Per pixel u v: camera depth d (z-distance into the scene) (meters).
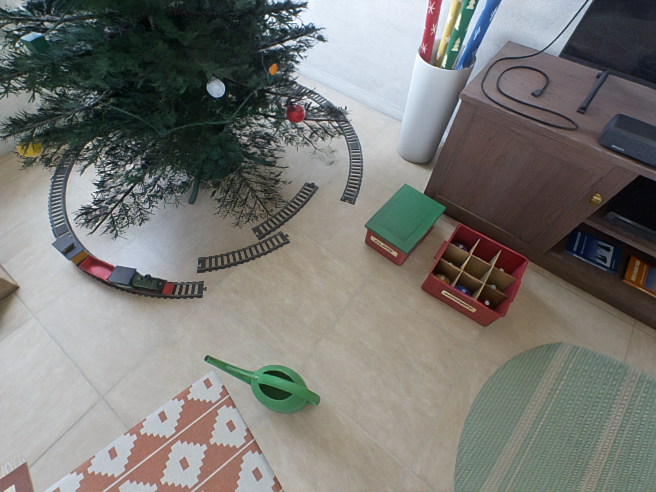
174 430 0.999
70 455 0.966
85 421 1.013
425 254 1.355
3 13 0.952
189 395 1.052
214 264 1.315
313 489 0.931
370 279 1.289
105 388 1.064
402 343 1.157
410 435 1.006
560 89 1.012
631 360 1.137
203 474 0.942
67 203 1.470
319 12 1.665
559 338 1.174
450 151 1.181
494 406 1.048
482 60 1.343
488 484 0.939
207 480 0.934
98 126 1.021
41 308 1.206
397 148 1.672
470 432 1.008
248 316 1.201
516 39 1.221
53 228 1.382
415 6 1.362
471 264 1.261
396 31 1.484
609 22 0.868
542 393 1.071
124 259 1.321
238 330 1.173
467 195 1.282
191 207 1.468
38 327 1.168
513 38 1.225
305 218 1.445
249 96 1.042
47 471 0.944
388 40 1.537
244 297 1.241
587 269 1.240
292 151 1.672
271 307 1.221
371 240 1.323
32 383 1.069
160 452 0.969
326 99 1.891
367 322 1.196
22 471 0.939
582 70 1.072
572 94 0.999
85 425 1.007
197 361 1.113
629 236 1.034
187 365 1.106
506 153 1.061
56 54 0.844
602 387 1.084
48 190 1.509
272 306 1.223
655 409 1.051
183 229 1.404
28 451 0.969
